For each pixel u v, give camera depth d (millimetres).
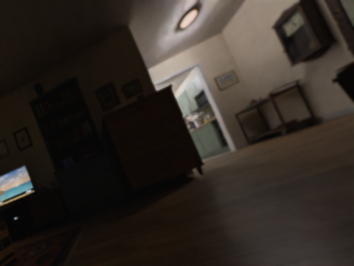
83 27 1978
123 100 2198
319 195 444
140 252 510
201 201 787
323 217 352
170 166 1706
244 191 698
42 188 2296
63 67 2360
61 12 1737
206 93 3148
